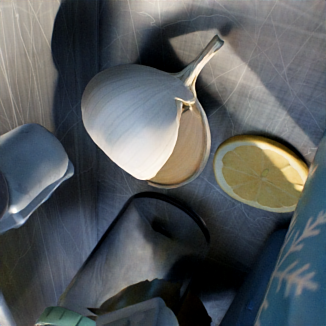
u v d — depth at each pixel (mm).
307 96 177
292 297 99
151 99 166
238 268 293
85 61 203
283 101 184
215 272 312
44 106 187
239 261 287
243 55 178
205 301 352
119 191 295
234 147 212
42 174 75
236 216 255
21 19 147
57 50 176
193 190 256
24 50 156
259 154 208
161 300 96
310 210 120
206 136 181
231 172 226
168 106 167
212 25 175
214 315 362
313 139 191
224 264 298
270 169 212
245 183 227
